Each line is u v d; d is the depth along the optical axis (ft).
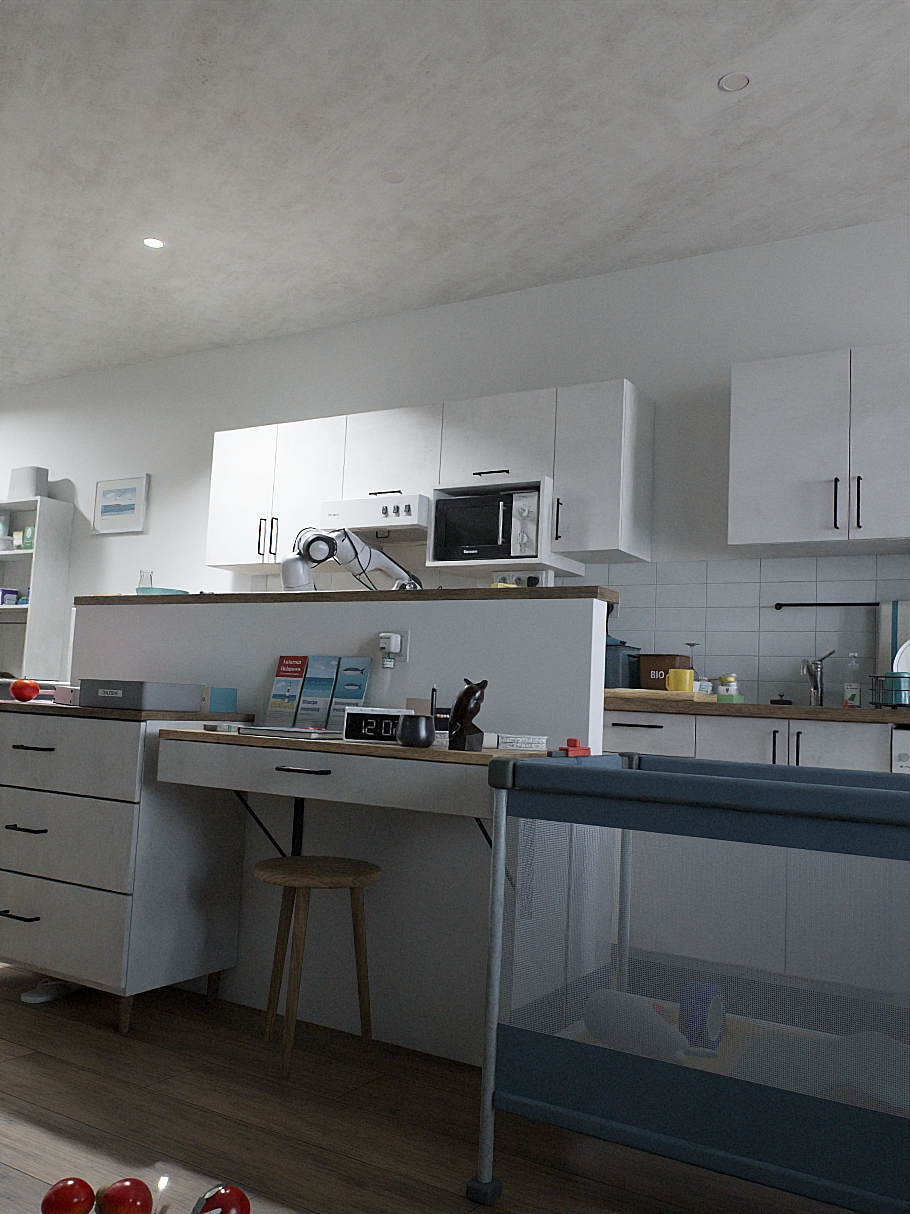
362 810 8.779
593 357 13.948
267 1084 7.376
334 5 8.840
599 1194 5.944
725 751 10.526
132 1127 6.544
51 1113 6.698
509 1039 5.844
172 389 18.255
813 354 11.321
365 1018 8.132
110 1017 8.703
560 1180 6.096
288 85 10.031
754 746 10.379
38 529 18.636
